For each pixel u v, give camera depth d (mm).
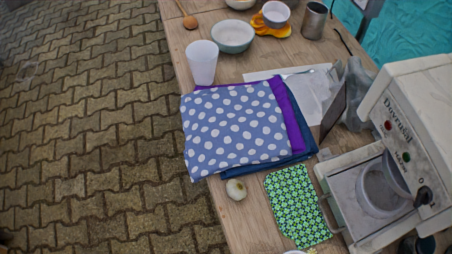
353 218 556
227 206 614
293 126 683
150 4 2314
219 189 633
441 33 797
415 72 357
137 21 2176
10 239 1205
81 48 2015
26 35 2161
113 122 1654
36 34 2153
